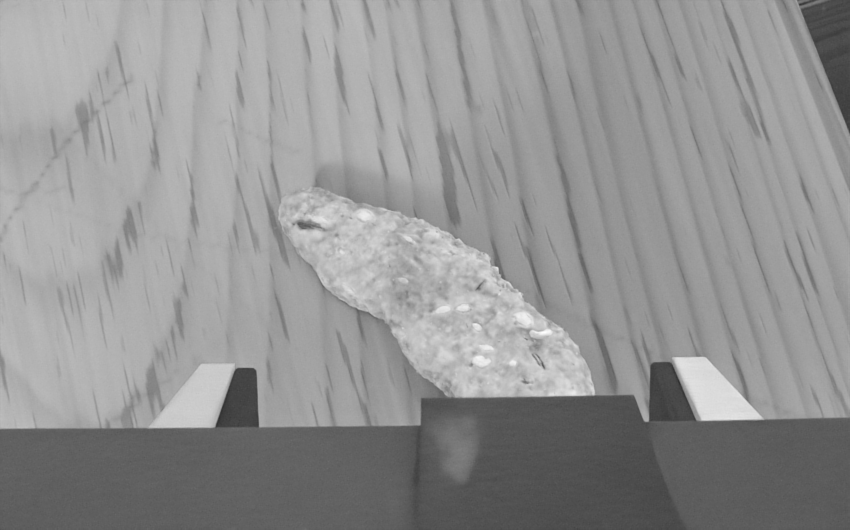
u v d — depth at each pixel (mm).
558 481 56
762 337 184
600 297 189
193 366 194
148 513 56
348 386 191
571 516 53
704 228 189
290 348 193
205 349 195
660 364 154
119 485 59
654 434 63
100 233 202
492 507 54
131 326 197
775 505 56
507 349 182
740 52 196
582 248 191
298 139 201
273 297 195
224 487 59
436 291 186
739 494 57
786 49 195
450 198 196
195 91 206
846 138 191
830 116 191
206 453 62
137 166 204
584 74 198
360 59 203
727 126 193
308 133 201
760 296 186
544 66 199
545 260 191
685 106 195
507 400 65
